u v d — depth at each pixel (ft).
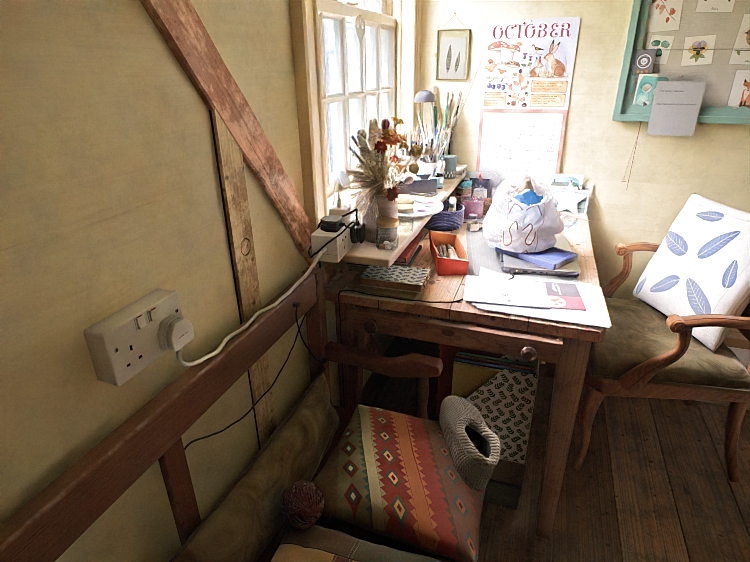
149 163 2.339
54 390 2.011
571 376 3.935
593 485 5.310
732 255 4.789
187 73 2.482
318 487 3.142
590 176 6.168
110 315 2.231
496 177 6.533
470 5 5.860
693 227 5.329
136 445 2.232
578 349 3.820
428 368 3.887
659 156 5.815
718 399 4.875
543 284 4.210
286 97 3.455
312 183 3.826
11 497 1.890
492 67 6.041
